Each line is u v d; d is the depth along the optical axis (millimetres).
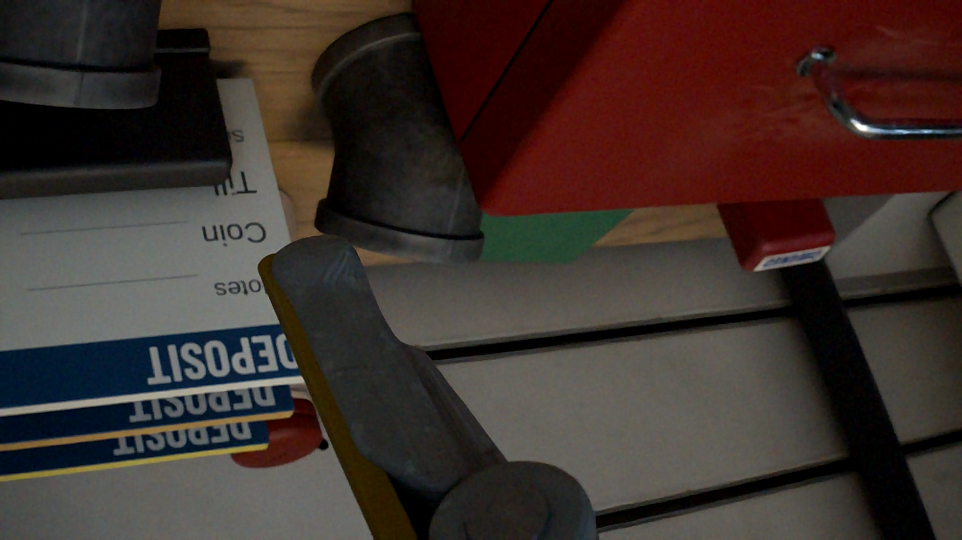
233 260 388
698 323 711
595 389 647
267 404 401
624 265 696
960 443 737
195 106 391
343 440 137
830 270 704
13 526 495
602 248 696
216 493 540
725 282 720
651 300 691
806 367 714
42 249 363
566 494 122
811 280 690
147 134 379
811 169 439
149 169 375
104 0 287
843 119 355
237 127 413
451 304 638
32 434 364
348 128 432
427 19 417
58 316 355
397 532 125
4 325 347
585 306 671
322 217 438
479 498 124
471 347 643
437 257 429
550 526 120
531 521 120
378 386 142
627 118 366
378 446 134
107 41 291
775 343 713
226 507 539
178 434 414
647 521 621
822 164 438
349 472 136
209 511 535
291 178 516
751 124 393
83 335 356
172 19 399
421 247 426
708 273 718
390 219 425
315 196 536
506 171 378
